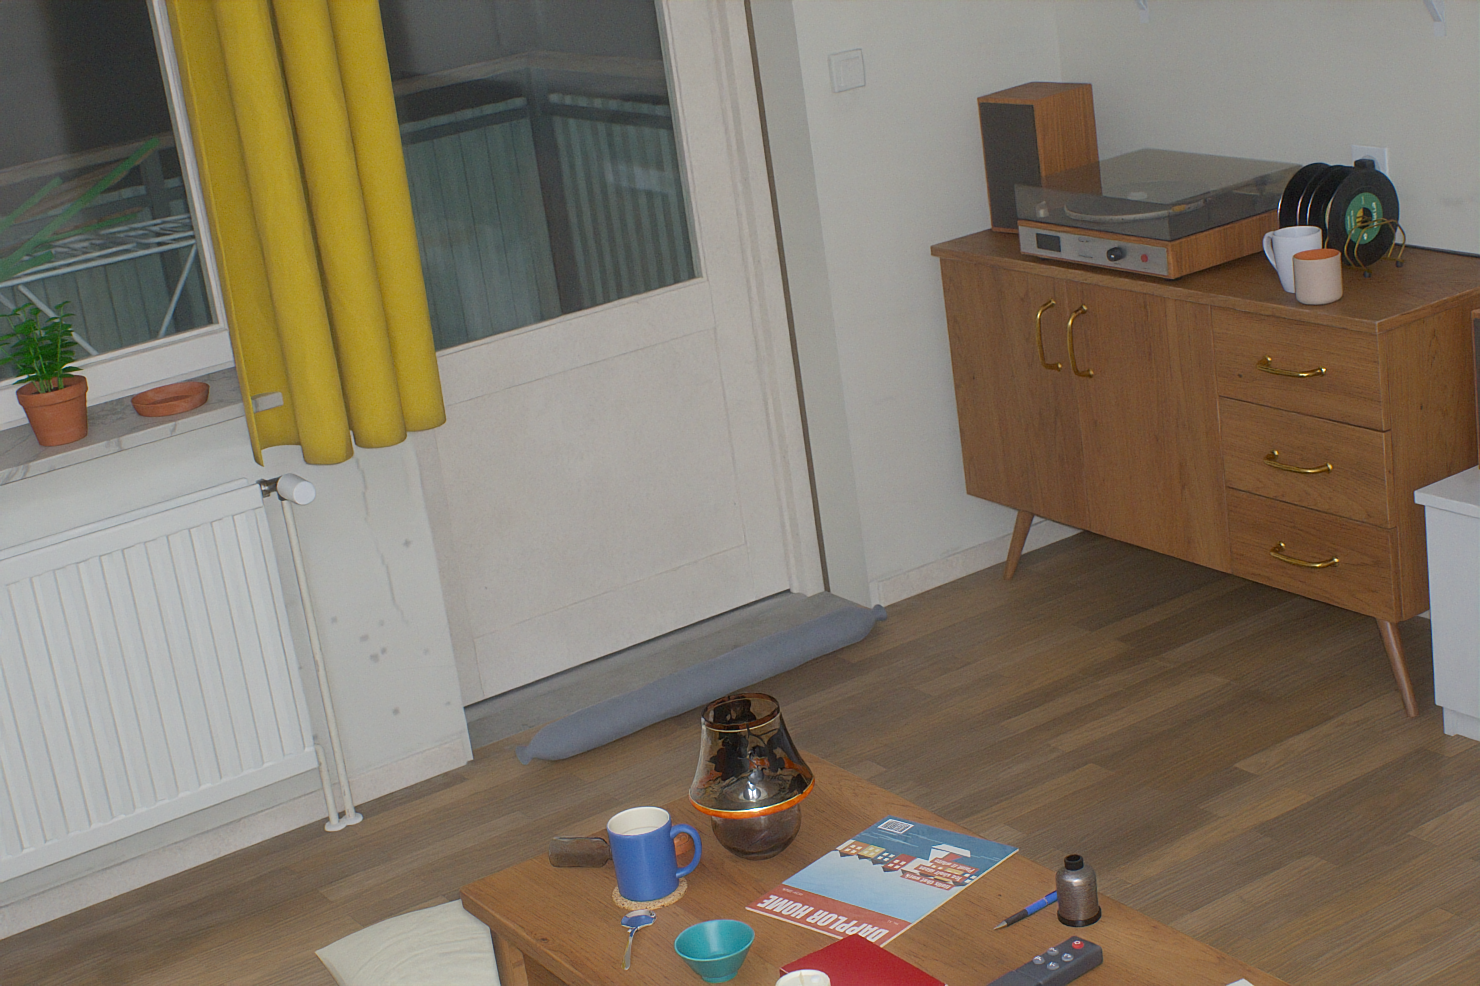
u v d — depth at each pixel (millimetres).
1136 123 4954
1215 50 4702
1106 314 4536
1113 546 5248
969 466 5049
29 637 4003
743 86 4887
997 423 4923
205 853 4347
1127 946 2768
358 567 4425
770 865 3087
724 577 5150
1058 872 2828
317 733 4442
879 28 4835
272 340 4136
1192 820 3977
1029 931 2833
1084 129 4852
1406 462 4060
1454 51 4207
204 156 3933
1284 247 4152
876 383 4993
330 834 4395
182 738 4179
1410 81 4311
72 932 4157
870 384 4985
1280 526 4295
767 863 3093
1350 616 4697
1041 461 4834
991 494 5010
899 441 5054
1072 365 4596
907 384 5038
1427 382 4053
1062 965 2702
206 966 3969
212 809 4354
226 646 4194
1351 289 4156
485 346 4738
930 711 4547
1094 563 5166
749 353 5079
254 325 4138
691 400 5036
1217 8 4665
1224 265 4436
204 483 4233
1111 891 3788
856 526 5055
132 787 4153
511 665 4903
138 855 4290
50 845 4081
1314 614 4732
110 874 4255
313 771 4451
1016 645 4794
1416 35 4269
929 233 4997
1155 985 2678
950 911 2906
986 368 4902
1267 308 4150
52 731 4054
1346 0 4383
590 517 4954
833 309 4900
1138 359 4494
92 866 4248
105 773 4122
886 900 2944
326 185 3965
